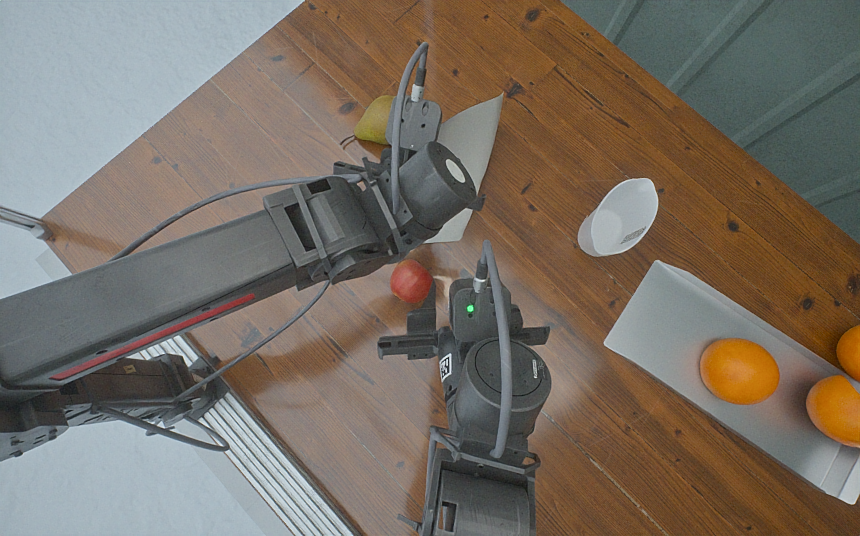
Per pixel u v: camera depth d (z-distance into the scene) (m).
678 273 0.698
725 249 0.708
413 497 0.640
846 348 0.632
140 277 0.266
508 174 0.736
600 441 0.653
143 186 0.736
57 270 0.712
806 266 0.702
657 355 0.676
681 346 0.678
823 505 0.634
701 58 1.054
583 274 0.702
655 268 0.702
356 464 0.649
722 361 0.629
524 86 0.767
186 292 0.271
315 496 0.623
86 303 0.254
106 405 0.339
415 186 0.339
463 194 0.344
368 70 0.775
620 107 0.758
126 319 0.257
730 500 0.637
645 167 0.737
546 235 0.715
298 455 0.652
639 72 0.771
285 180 0.414
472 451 0.302
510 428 0.291
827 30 0.832
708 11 0.971
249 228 0.296
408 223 0.344
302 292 0.700
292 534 0.632
